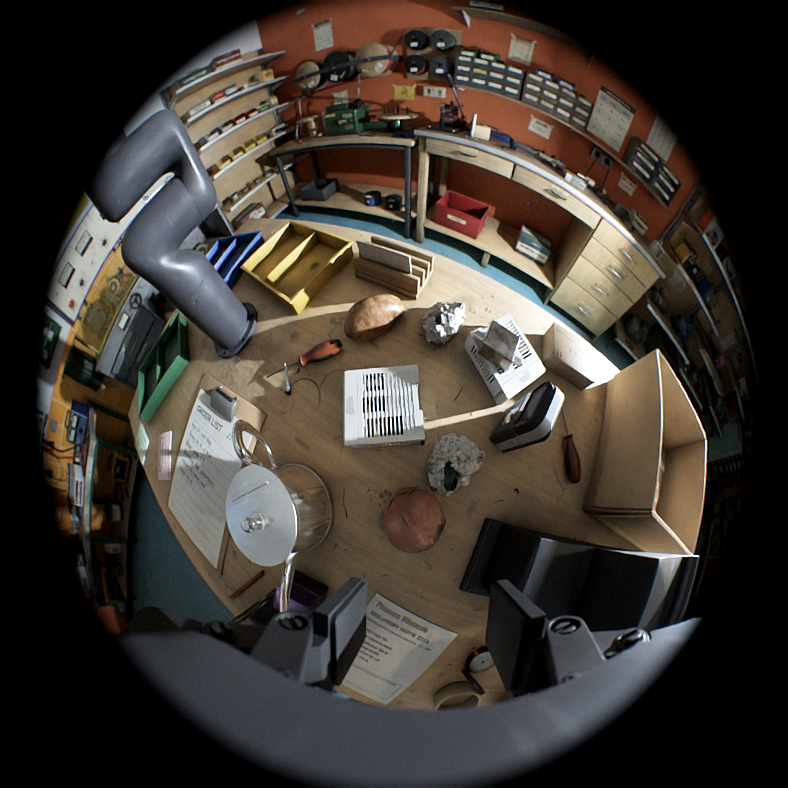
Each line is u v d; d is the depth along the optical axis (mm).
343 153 1465
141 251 102
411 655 201
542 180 696
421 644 208
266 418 318
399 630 218
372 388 291
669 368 174
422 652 202
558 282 1174
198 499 266
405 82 689
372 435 277
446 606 231
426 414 316
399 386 292
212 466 286
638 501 145
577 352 301
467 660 188
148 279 138
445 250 1567
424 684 178
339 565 253
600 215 606
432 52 395
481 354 298
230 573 234
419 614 228
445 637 210
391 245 373
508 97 500
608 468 233
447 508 276
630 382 241
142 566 693
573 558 146
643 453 168
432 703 158
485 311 370
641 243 532
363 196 1622
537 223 1304
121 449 705
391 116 788
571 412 310
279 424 315
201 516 257
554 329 314
